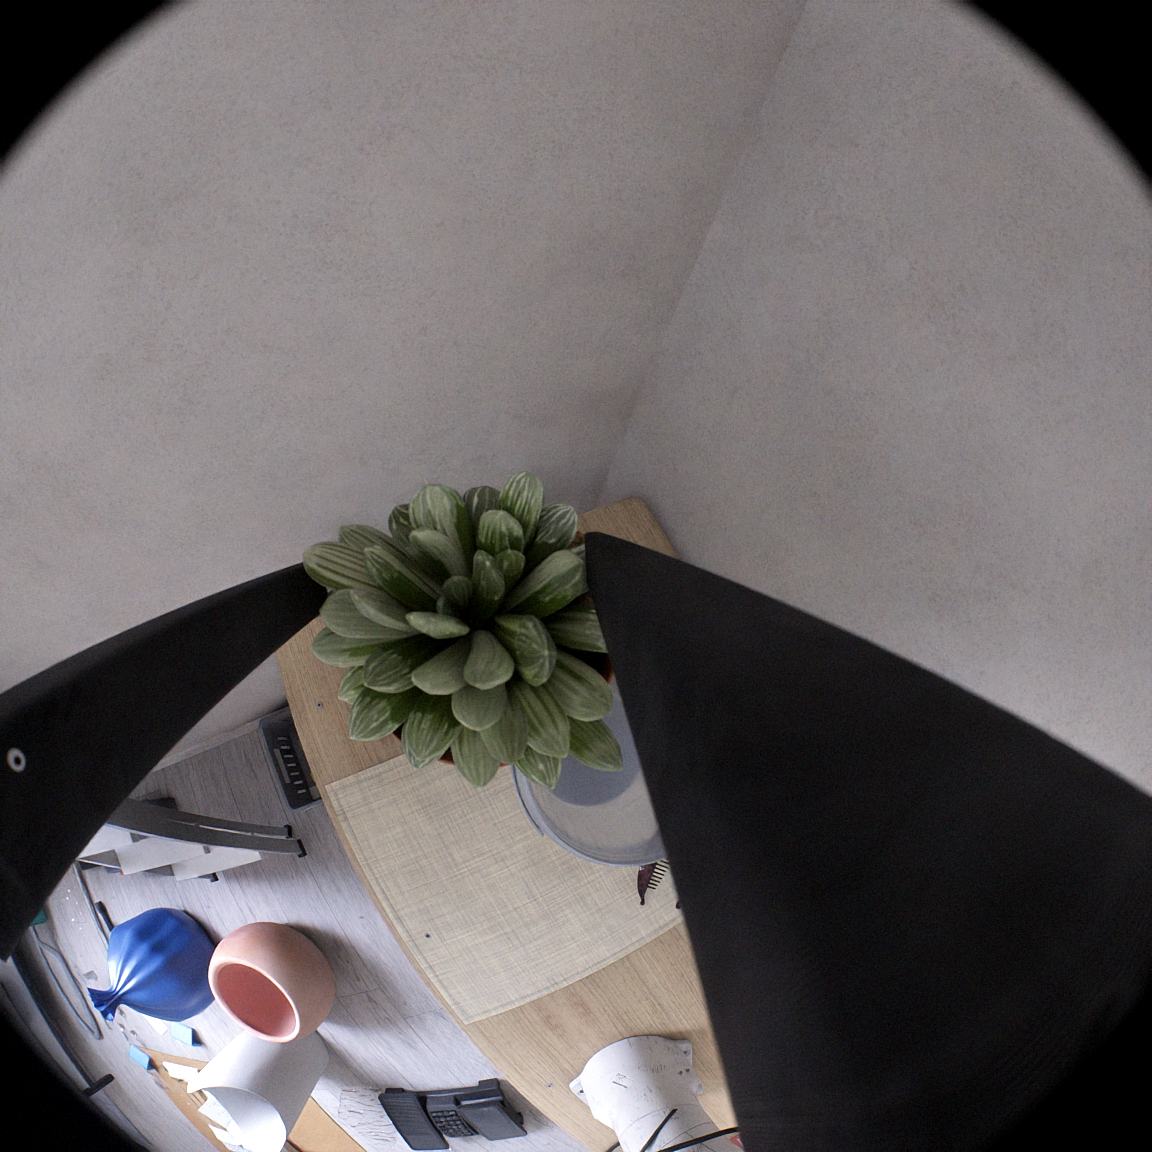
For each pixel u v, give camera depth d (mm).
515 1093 642
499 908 371
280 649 438
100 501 204
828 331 255
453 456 479
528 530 108
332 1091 483
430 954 330
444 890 369
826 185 170
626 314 381
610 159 199
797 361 299
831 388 281
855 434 280
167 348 162
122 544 259
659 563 64
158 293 125
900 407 229
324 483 397
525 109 141
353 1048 624
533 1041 294
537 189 210
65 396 115
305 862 903
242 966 611
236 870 820
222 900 755
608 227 266
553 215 238
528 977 337
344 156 127
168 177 65
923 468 232
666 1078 226
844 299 225
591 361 433
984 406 163
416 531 93
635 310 379
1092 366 71
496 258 259
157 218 82
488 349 351
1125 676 87
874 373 237
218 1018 498
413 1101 507
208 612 59
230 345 200
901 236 150
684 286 366
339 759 406
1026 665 179
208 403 226
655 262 322
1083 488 109
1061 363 93
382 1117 466
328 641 97
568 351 402
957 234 112
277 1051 427
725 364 379
